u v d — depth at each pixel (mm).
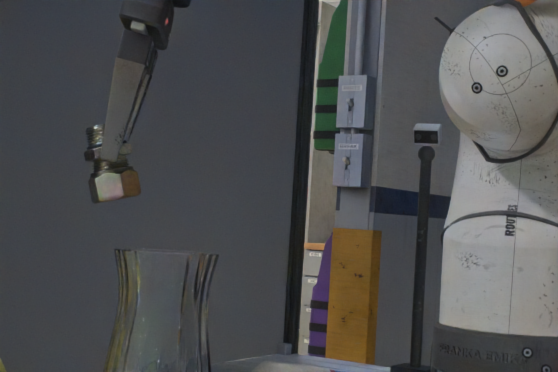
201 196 1522
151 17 733
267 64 1672
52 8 1244
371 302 2234
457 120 738
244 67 1613
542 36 693
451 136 2603
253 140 1642
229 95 1578
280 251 1725
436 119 2518
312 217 5951
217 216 1560
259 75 1652
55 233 1259
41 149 1234
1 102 1178
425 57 2449
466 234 776
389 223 2305
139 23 734
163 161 1440
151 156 1416
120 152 779
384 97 2264
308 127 1759
